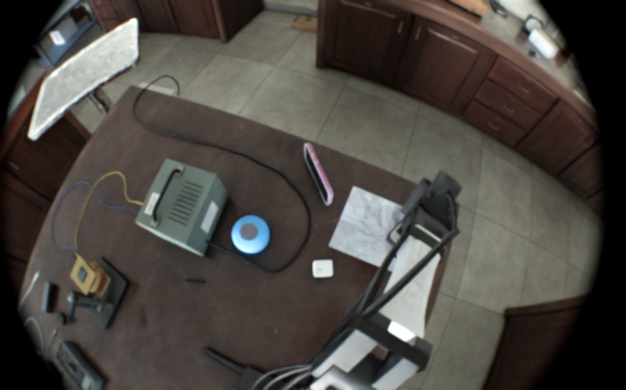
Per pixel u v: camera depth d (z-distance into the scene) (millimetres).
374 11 1400
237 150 750
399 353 224
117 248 639
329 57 1925
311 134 1830
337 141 1807
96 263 572
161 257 633
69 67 960
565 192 1654
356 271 622
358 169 724
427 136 1832
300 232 660
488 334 1281
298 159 736
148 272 617
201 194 566
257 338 563
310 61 2126
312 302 596
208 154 747
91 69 915
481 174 1716
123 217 674
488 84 1422
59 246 632
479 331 1297
